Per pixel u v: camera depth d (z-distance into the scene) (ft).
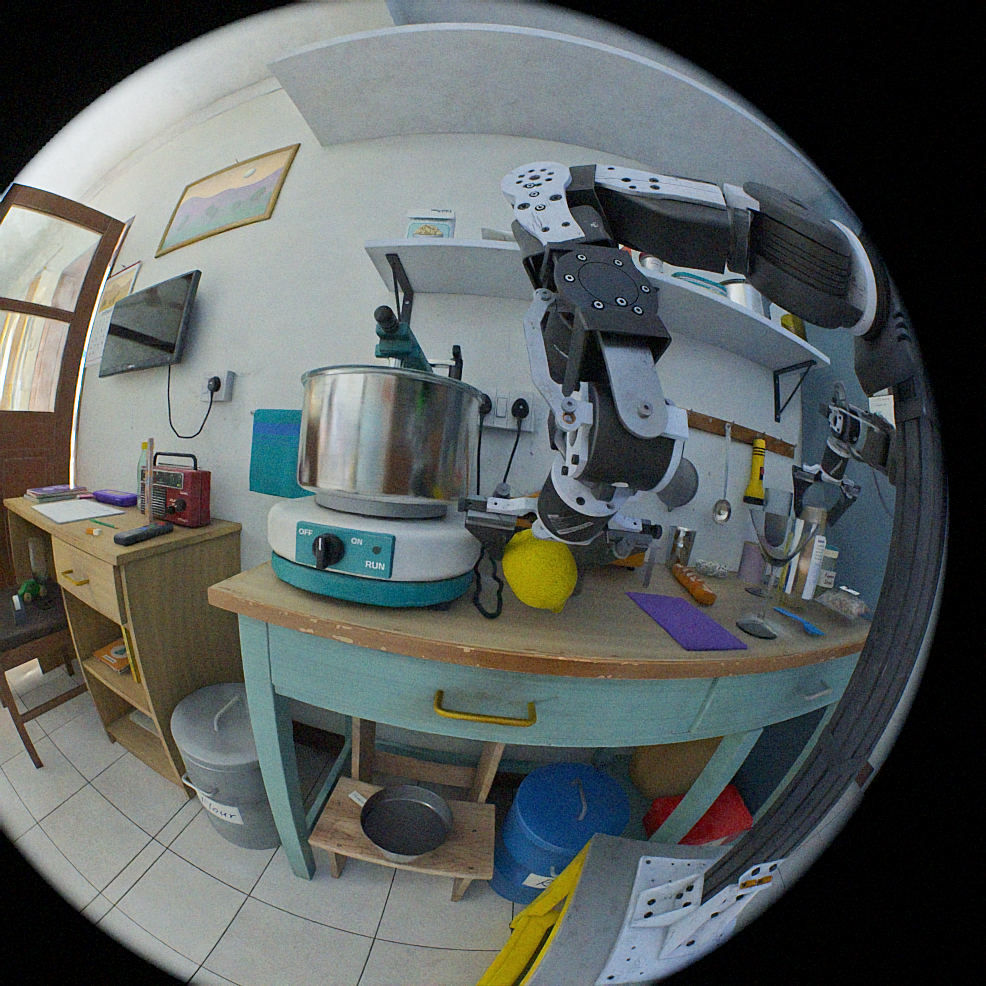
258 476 2.612
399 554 1.081
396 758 2.494
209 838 1.689
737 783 1.734
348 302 2.539
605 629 1.162
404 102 1.673
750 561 1.844
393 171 2.287
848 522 1.304
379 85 1.416
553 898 1.059
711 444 2.201
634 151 1.692
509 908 1.424
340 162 2.335
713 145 0.999
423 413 1.111
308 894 1.445
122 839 1.191
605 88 0.973
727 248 0.425
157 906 0.721
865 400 0.979
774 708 0.902
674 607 1.355
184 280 2.469
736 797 1.359
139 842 1.274
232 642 2.902
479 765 2.343
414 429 1.110
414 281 2.247
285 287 2.604
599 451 0.511
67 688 2.550
